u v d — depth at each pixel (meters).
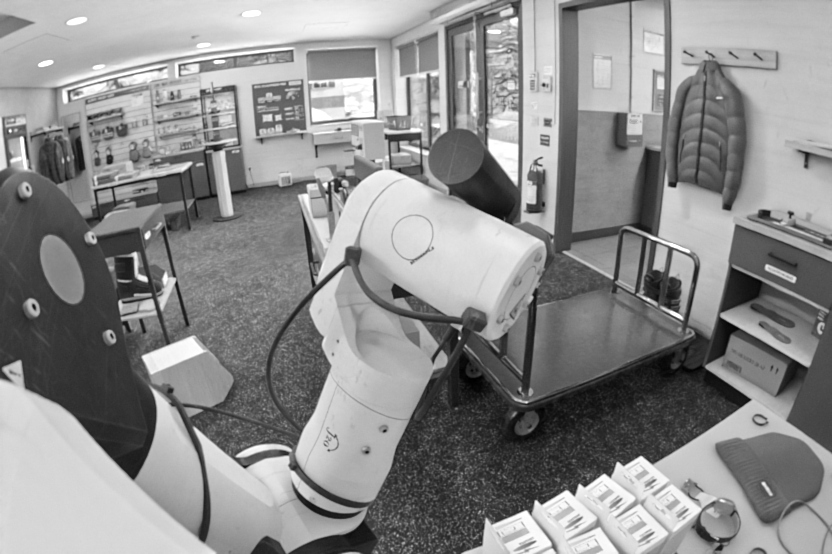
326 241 1.733
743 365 1.781
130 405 0.141
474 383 2.135
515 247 0.229
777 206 1.789
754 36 1.649
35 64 3.189
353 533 0.292
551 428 1.800
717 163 2.009
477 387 2.103
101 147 5.896
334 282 0.271
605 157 3.874
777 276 1.476
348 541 0.282
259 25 4.732
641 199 4.236
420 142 6.457
